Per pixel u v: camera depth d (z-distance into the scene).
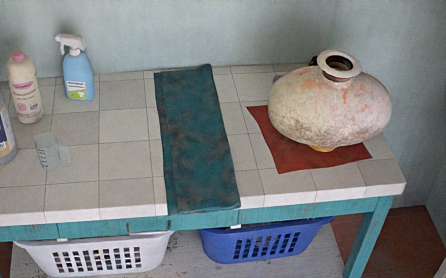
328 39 1.932
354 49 1.974
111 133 1.706
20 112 1.696
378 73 2.064
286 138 1.705
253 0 1.792
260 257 2.035
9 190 1.535
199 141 1.675
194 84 1.868
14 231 1.565
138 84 1.878
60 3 1.715
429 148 2.396
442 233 2.519
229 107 1.802
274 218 1.659
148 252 1.895
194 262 2.047
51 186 1.549
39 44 1.809
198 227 1.636
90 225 1.575
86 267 1.936
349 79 1.505
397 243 2.516
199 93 1.835
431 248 2.494
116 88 1.861
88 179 1.571
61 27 1.776
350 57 1.514
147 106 1.798
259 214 1.636
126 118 1.756
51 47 1.823
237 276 2.006
